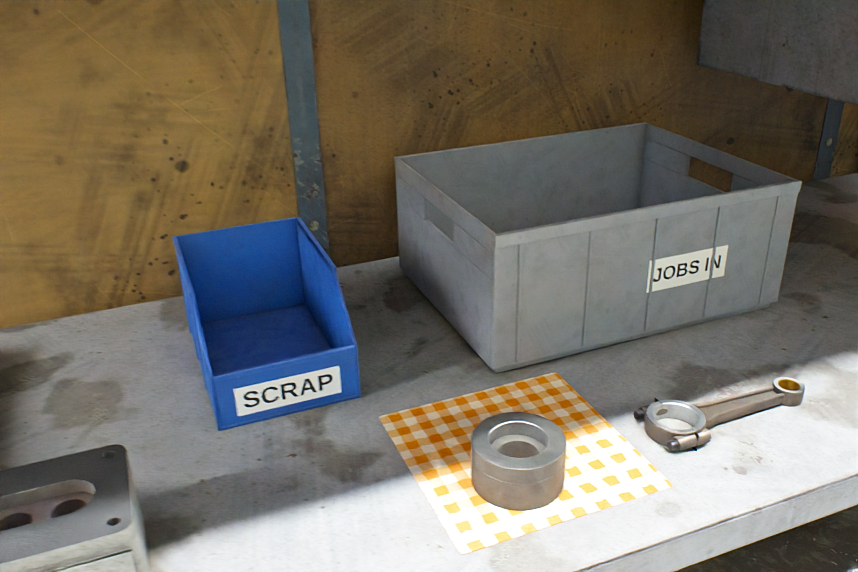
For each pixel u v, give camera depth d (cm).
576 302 88.1
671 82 127.5
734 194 90.2
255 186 108.6
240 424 80.8
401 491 71.5
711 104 132.3
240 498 71.1
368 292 107.8
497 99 117.1
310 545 65.8
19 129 94.9
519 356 88.2
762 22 105.9
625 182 121.0
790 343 93.2
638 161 120.3
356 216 116.2
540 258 83.8
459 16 109.8
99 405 84.9
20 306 103.3
